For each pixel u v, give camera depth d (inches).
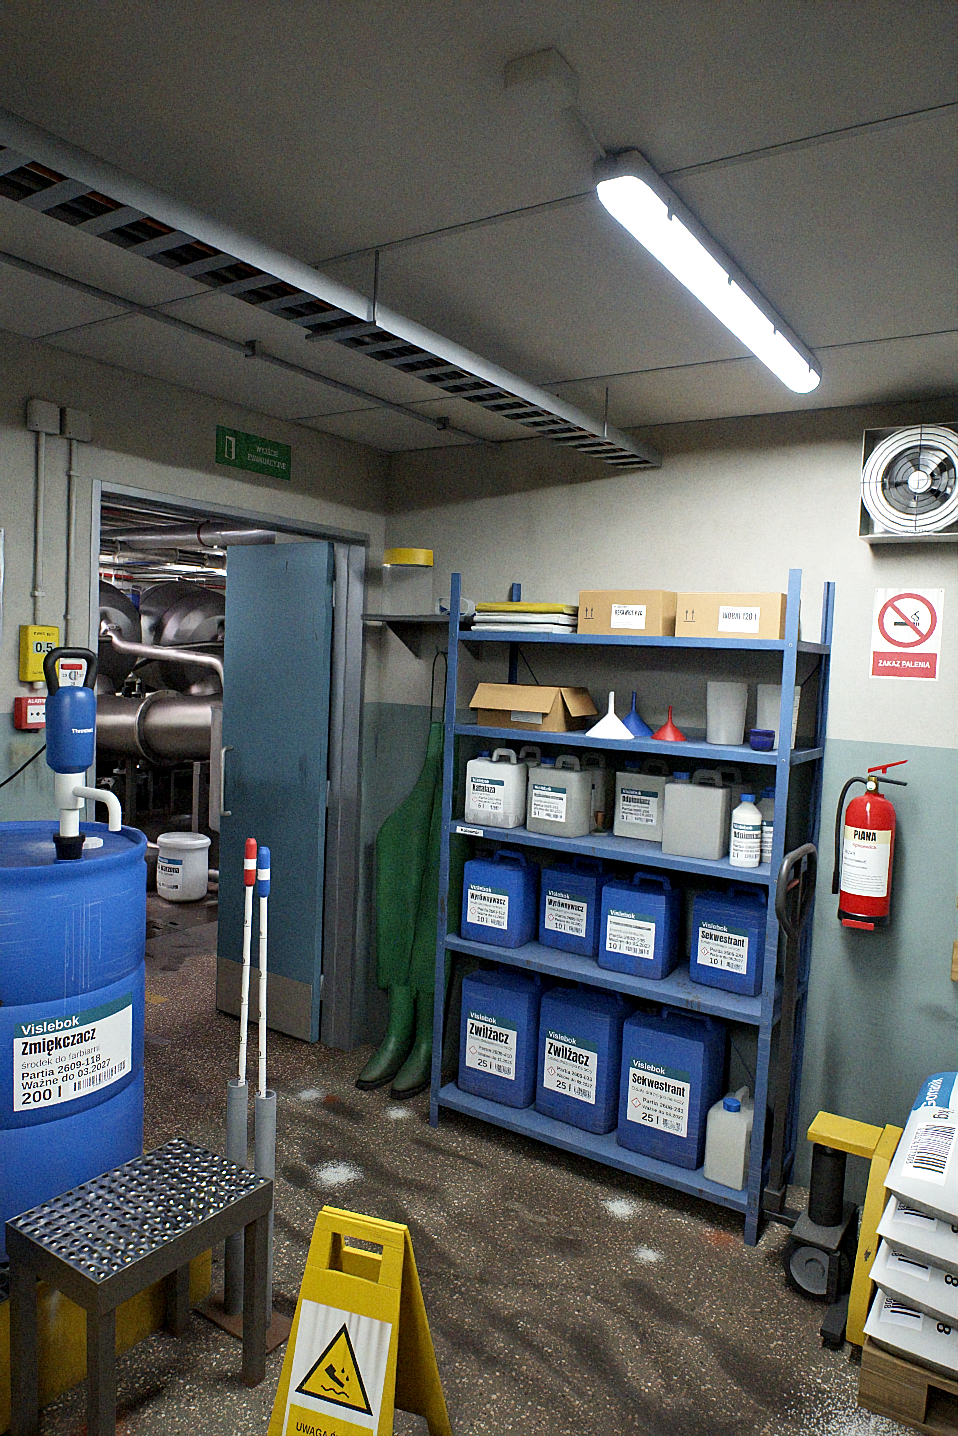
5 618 102.75
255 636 163.64
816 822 119.27
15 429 102.09
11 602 103.20
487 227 71.33
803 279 78.16
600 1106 123.59
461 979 150.61
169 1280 90.07
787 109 54.10
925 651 111.90
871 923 110.17
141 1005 92.51
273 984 163.70
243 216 71.02
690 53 49.46
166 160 62.96
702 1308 97.54
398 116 56.73
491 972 136.38
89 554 110.87
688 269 69.67
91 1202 79.31
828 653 117.24
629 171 58.84
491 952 127.49
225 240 63.59
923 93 51.77
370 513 153.00
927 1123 89.56
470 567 147.36
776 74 50.87
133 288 86.47
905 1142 87.76
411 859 150.83
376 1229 71.18
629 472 132.23
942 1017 112.02
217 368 111.01
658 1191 119.45
